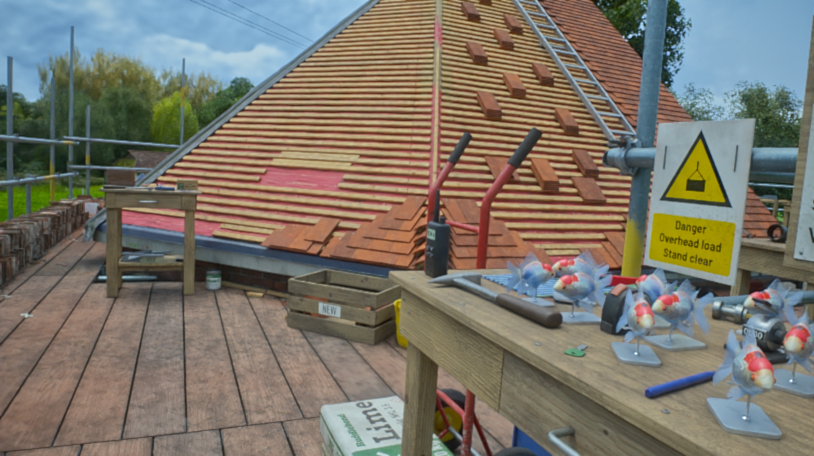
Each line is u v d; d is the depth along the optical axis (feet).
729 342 2.557
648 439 1.747
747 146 3.443
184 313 11.287
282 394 7.684
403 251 11.585
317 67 18.983
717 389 1.948
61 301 11.467
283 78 18.998
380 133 15.252
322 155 15.040
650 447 1.738
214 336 9.961
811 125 3.020
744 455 1.464
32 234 15.306
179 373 8.151
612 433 1.896
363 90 16.942
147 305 11.672
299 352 9.439
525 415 2.378
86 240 15.497
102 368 8.108
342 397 7.723
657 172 4.120
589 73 19.566
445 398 5.557
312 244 12.474
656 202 4.125
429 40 18.184
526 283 3.144
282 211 13.897
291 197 14.072
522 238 12.890
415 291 3.387
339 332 10.370
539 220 13.624
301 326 10.736
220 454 5.998
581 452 2.041
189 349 9.199
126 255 12.999
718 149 3.638
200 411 6.983
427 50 17.736
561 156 15.959
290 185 14.588
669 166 4.016
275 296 13.207
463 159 14.119
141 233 14.668
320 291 10.483
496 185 4.667
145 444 6.073
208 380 7.978
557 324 2.633
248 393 7.636
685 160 3.885
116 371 8.039
